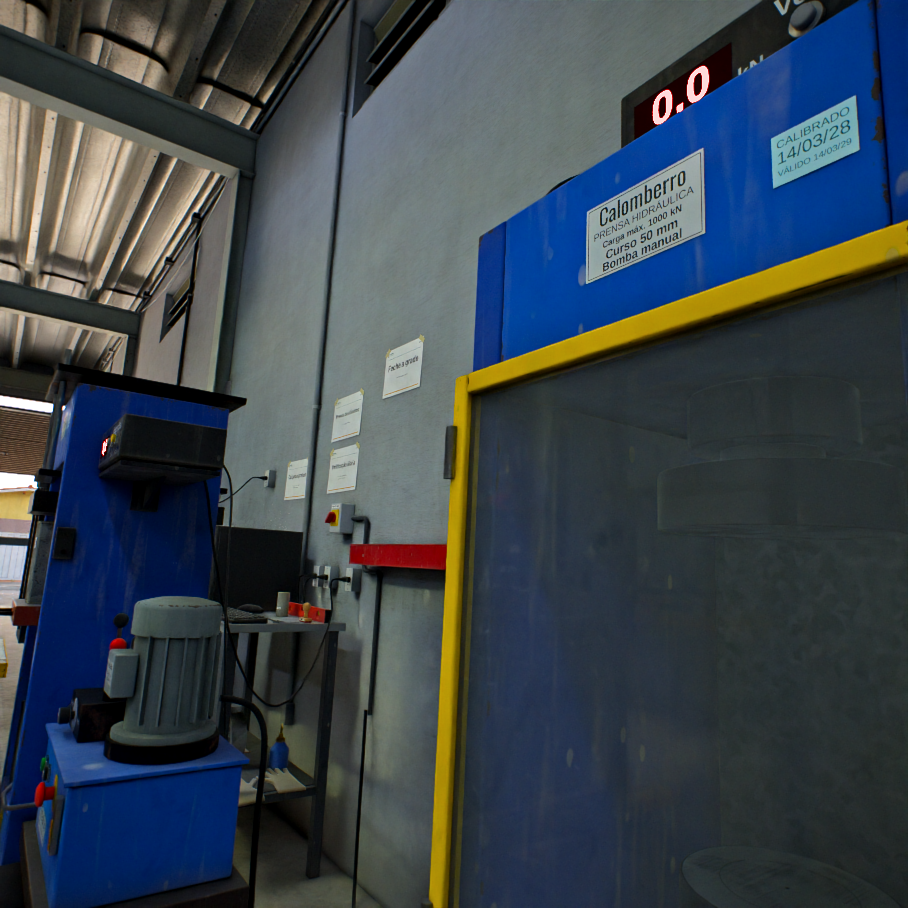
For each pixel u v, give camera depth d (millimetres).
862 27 375
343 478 2989
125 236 7088
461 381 620
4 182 6439
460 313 2386
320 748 2495
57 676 1413
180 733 1175
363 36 3685
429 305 2581
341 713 2686
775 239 401
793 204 394
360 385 2992
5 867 1283
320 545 3097
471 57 2594
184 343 6346
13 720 1659
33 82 4341
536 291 584
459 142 2574
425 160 2789
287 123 4588
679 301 425
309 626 2505
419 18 3163
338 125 3733
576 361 502
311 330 3610
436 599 2247
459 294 2411
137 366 8775
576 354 497
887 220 350
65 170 6164
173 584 1570
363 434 2894
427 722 2186
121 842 1063
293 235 4113
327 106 3938
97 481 1502
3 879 1237
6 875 1253
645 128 563
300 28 4384
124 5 4276
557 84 2110
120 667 1163
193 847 1124
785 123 406
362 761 2404
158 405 1598
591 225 536
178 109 4889
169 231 7256
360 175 3356
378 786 2376
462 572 585
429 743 2159
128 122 4667
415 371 2590
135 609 1217
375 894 2290
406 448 2565
